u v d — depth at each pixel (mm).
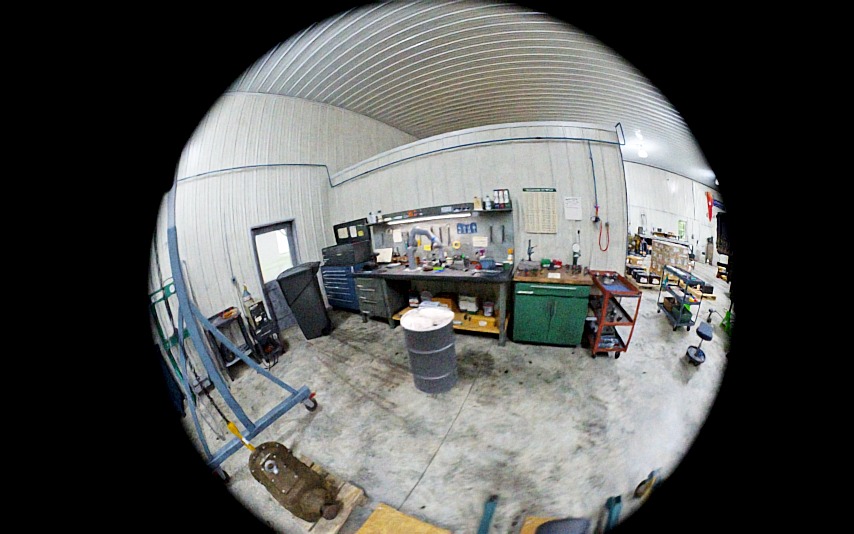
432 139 2673
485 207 2720
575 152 1958
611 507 389
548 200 2351
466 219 2887
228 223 2019
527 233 2644
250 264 2544
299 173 3129
